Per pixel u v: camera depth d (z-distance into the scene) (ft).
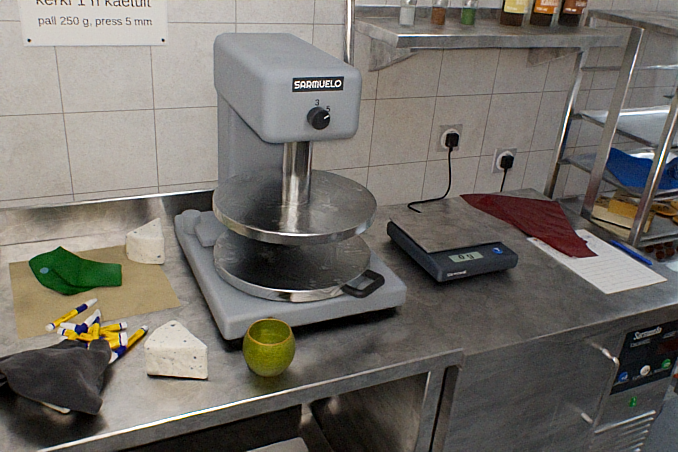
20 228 4.765
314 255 4.379
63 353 3.326
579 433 5.261
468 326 4.411
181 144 5.110
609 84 6.837
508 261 5.067
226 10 4.791
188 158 5.188
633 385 5.317
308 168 4.103
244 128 4.536
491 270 5.030
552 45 5.223
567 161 6.687
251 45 4.129
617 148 7.350
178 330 3.632
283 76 3.583
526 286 4.972
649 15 5.943
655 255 7.074
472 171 6.561
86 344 3.714
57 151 4.728
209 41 4.841
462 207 6.267
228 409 3.447
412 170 6.223
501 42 4.993
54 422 3.227
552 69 6.405
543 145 6.826
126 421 3.272
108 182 4.996
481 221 6.004
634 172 6.510
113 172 4.977
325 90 3.710
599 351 4.830
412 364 3.927
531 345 4.368
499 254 5.072
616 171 6.494
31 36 4.306
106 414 3.305
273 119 3.664
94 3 4.378
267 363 3.545
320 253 4.412
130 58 4.654
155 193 5.130
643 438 5.801
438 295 4.748
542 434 5.018
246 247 4.405
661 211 6.823
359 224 3.964
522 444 4.958
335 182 4.549
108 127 4.807
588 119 6.296
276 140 3.741
